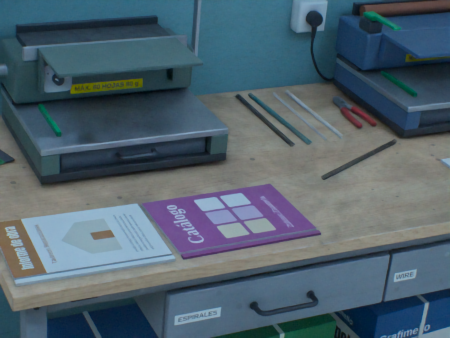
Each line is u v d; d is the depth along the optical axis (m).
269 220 2.019
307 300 2.048
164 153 2.175
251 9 2.546
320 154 2.323
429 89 2.497
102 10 2.380
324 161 2.292
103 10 2.381
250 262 1.908
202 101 2.547
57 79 2.188
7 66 2.213
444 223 2.080
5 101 2.276
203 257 1.885
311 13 2.562
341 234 2.002
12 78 2.183
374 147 2.381
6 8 2.280
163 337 1.959
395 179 2.239
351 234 2.005
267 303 2.005
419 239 2.121
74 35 2.280
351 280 2.074
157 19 2.394
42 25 2.281
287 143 2.355
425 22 2.620
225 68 2.594
